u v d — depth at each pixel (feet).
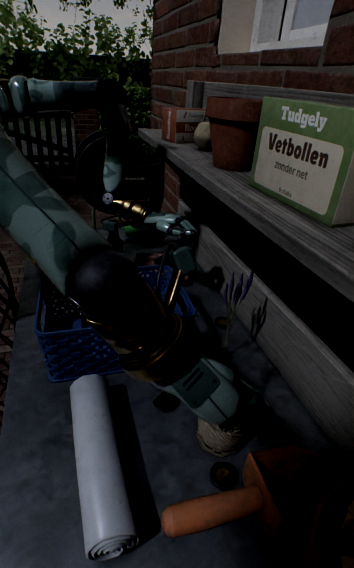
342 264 1.026
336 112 1.200
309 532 0.924
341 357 1.969
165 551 1.263
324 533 0.972
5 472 1.472
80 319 2.416
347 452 1.609
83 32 41.347
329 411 1.714
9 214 0.749
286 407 1.902
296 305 2.335
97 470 1.329
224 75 2.993
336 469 1.597
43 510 1.353
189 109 2.772
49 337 1.745
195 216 3.364
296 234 1.215
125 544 1.198
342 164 1.209
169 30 4.290
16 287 7.856
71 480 1.471
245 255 2.942
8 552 1.231
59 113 15.155
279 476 1.532
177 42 4.034
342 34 1.713
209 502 1.286
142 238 3.780
